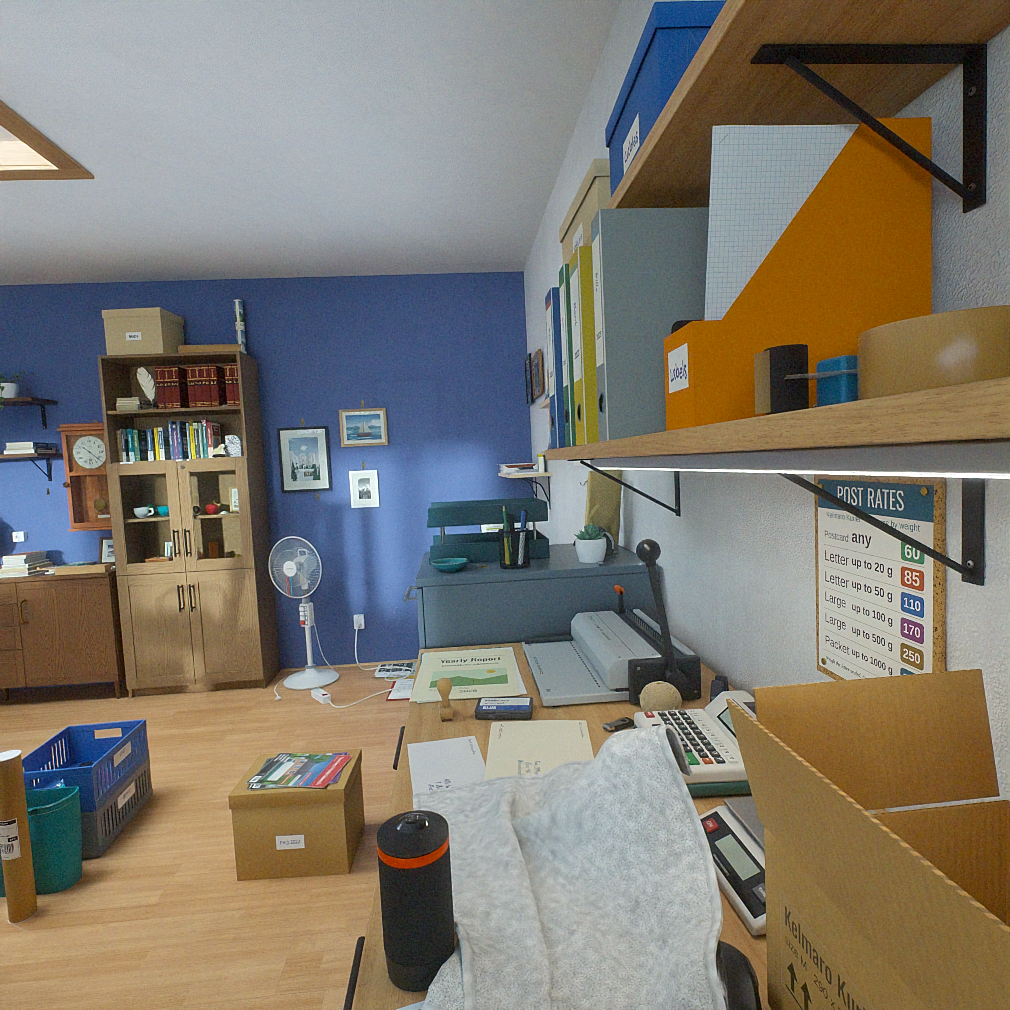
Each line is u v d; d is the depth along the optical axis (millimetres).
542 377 3334
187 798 2493
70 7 1597
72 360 3825
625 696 1105
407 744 981
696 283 863
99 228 2995
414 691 1203
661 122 702
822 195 610
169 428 3665
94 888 1968
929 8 523
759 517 1055
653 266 856
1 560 3870
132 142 2248
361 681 3769
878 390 402
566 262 1363
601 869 630
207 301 3862
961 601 638
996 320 356
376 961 553
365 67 1893
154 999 1536
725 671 1226
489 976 510
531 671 1253
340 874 1976
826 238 613
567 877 642
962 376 364
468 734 1009
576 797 660
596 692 1105
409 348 3974
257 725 3184
